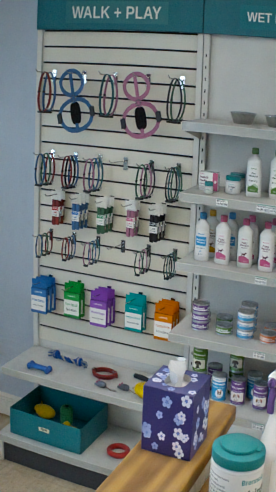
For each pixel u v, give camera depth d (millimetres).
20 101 3944
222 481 1305
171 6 3417
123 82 3513
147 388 1425
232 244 3391
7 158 4038
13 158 4021
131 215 3622
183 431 1408
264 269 3252
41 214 3948
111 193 3751
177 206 3625
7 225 4111
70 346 4023
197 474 1410
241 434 1363
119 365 3911
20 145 3988
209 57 3406
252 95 3374
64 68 3747
